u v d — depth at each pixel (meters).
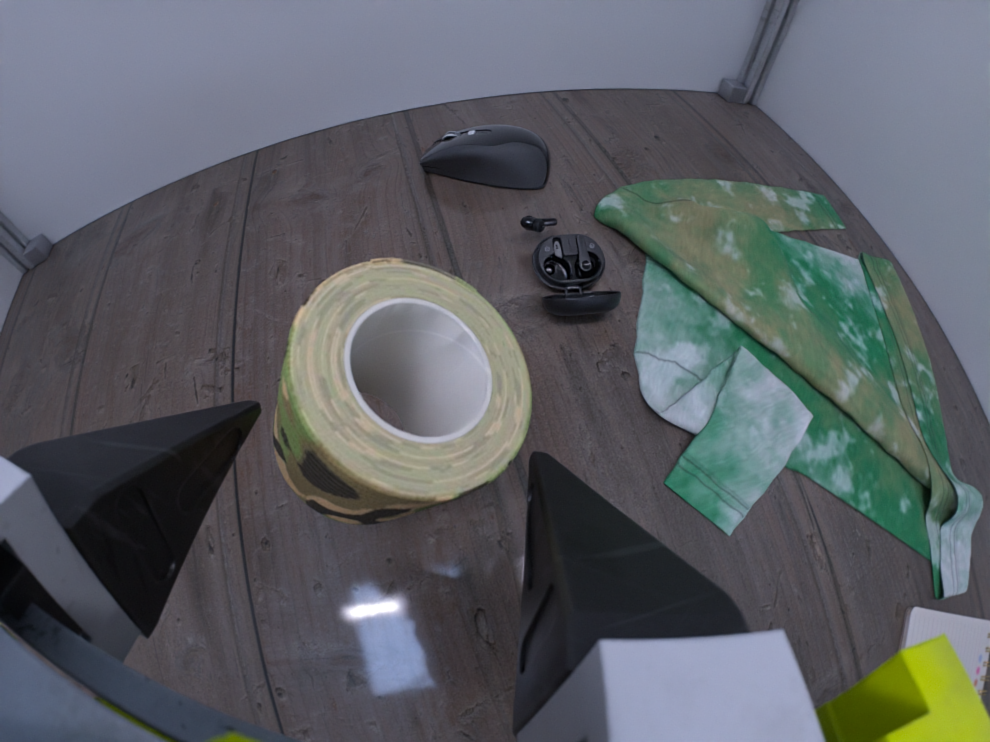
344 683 0.180
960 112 0.184
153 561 0.057
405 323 0.089
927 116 0.223
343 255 0.308
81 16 0.170
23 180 0.259
